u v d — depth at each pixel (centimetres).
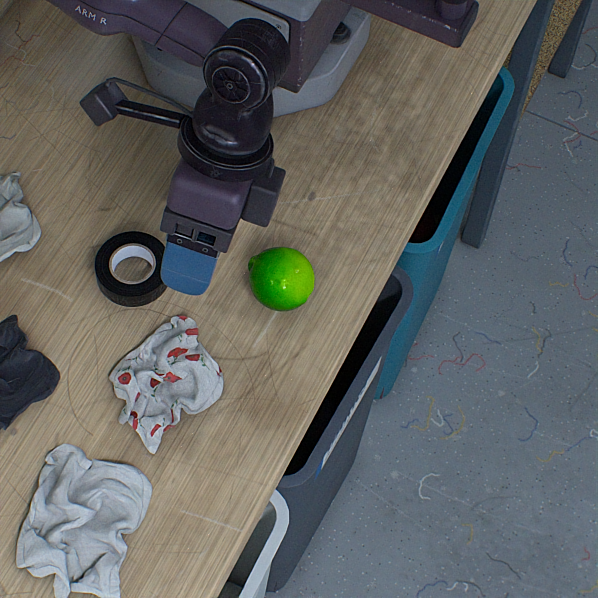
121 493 116.5
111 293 124.4
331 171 133.5
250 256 128.6
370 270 128.4
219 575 114.1
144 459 118.7
